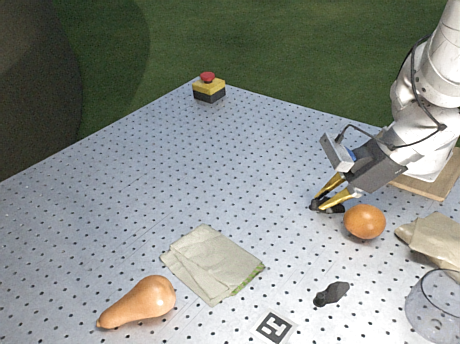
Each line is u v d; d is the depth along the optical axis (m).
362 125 1.049
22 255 0.766
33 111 1.908
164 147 1.015
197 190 0.882
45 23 2.315
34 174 0.953
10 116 1.711
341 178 0.781
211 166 0.946
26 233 0.809
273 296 0.671
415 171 0.860
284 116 1.103
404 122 0.682
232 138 1.033
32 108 1.902
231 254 0.726
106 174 0.948
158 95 2.831
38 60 2.052
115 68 3.195
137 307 0.618
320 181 0.887
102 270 0.729
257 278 0.699
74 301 0.684
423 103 0.670
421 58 0.616
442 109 0.647
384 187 0.863
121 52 3.431
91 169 0.958
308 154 0.965
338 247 0.743
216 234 0.762
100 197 0.880
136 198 0.872
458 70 0.564
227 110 1.142
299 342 0.611
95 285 0.705
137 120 1.121
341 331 0.621
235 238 0.770
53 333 0.643
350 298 0.663
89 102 2.790
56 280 0.718
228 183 0.899
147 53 3.397
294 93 2.765
